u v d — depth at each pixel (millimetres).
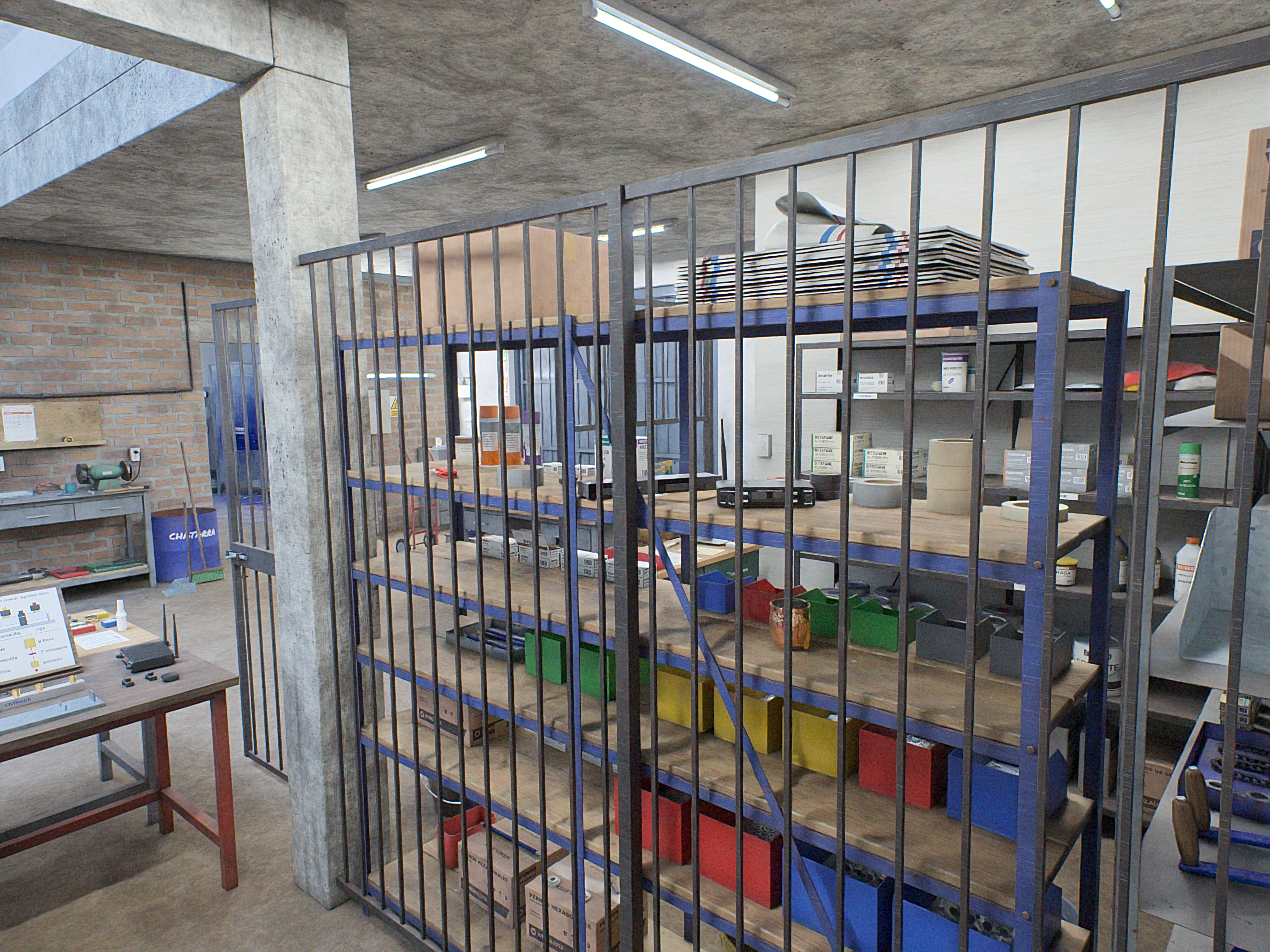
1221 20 2936
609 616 2013
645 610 2060
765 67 3236
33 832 3037
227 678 2875
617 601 1818
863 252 1414
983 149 3649
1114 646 3160
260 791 3667
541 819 2089
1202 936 1846
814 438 3852
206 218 6082
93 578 7006
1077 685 1540
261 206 2652
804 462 4382
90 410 7386
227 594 7064
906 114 3853
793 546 1569
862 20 2833
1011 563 1318
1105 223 3375
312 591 2704
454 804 3389
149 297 7707
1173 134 1091
